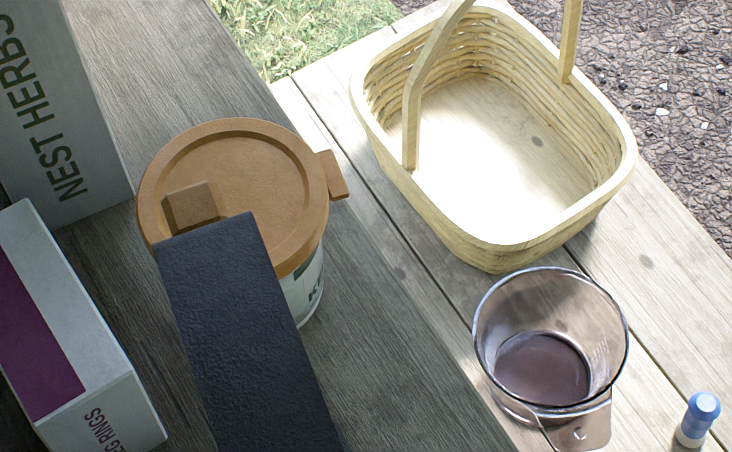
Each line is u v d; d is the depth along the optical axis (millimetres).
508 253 1091
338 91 1281
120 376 443
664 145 2251
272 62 2389
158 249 278
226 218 284
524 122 1244
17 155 504
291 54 2397
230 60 602
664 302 1142
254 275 274
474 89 1267
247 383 261
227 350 265
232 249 277
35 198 531
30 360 447
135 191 565
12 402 515
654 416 1086
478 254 1118
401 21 1325
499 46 1237
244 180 480
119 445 481
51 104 488
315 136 1254
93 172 535
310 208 469
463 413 503
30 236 474
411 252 1180
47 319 456
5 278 465
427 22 1200
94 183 541
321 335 524
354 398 509
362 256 543
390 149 1127
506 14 1201
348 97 1277
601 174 1182
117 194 555
